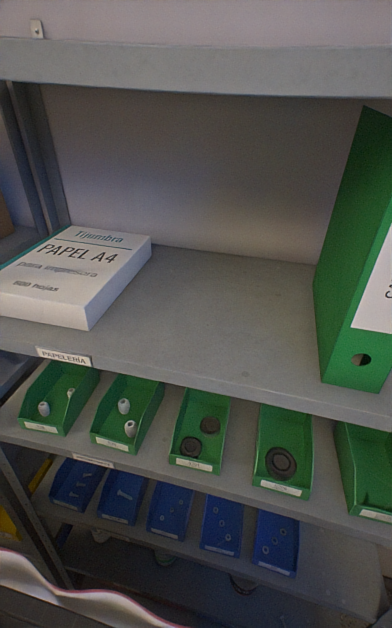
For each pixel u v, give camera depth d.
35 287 0.557
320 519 0.604
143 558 1.185
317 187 0.678
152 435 0.725
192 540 0.882
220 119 0.651
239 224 0.761
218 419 0.757
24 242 0.825
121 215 0.822
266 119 0.633
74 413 0.740
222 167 0.700
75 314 0.528
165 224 0.807
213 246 0.809
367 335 0.406
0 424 0.743
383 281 0.362
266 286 0.680
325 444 0.720
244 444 0.713
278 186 0.694
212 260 0.772
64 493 0.967
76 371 0.844
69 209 0.849
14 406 0.781
